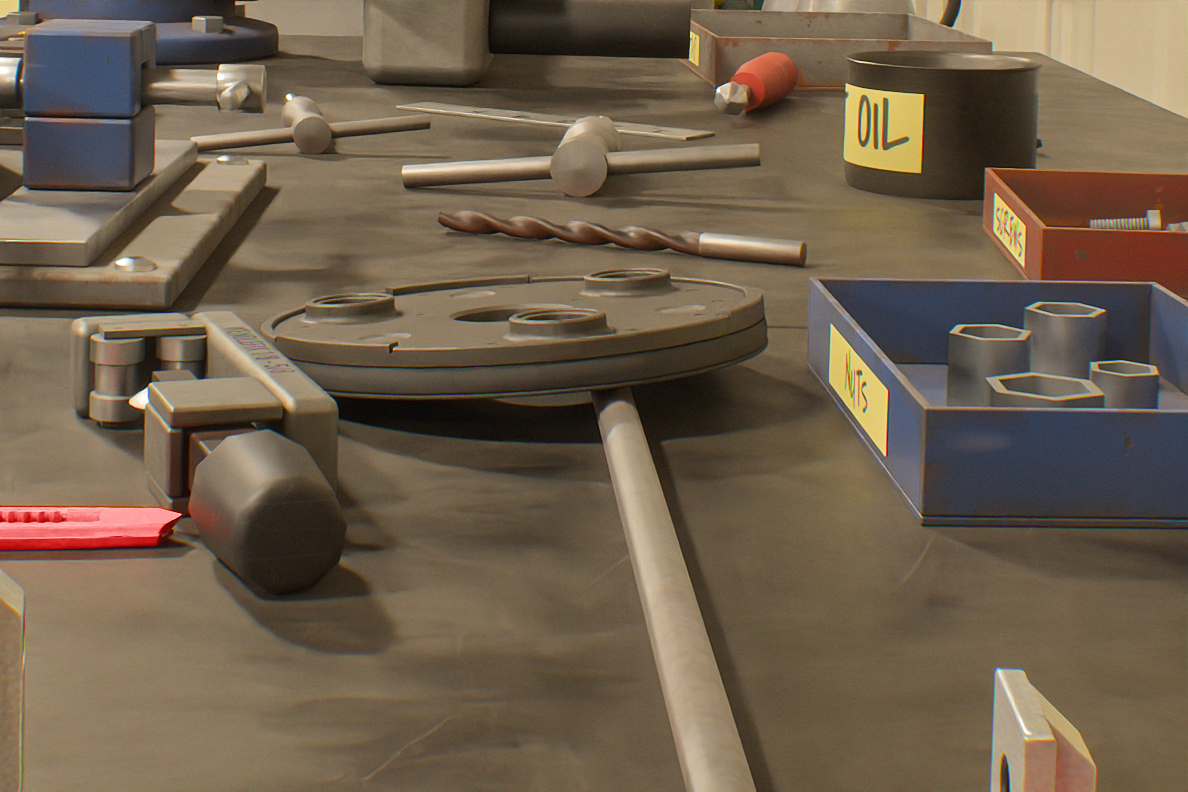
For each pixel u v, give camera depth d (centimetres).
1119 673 39.7
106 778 34.4
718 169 98.3
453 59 126.4
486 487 50.1
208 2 139.6
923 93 91.2
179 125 108.8
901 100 91.6
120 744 35.7
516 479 50.7
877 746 36.3
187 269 70.5
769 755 35.8
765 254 76.7
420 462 51.9
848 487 50.7
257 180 88.0
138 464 51.3
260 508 42.3
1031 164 93.2
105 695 37.7
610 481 50.8
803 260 76.5
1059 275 71.7
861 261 77.7
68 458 51.6
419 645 40.3
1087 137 111.6
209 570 44.1
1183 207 84.0
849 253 79.2
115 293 67.3
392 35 126.6
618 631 41.2
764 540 46.7
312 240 79.4
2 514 46.1
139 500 48.6
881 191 92.5
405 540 46.2
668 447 53.7
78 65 76.8
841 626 41.8
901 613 42.5
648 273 63.2
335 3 227.7
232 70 78.5
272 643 40.3
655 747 36.0
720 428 55.5
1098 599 43.6
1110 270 71.5
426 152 101.5
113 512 46.0
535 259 76.8
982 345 55.5
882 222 85.7
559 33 128.0
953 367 56.2
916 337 61.7
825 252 79.3
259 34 139.9
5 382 58.5
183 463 47.9
